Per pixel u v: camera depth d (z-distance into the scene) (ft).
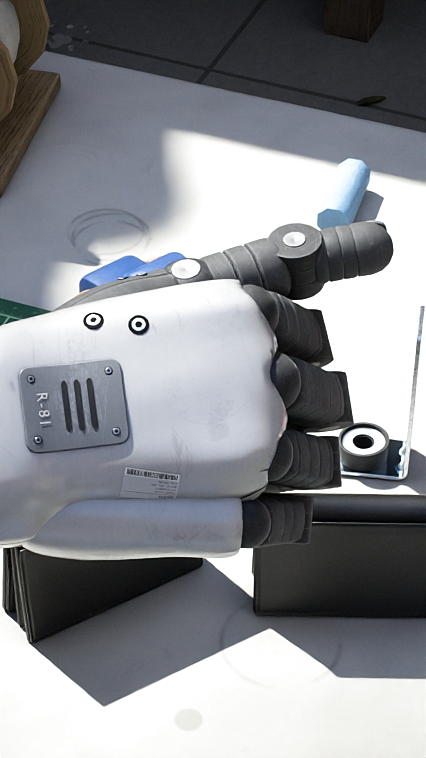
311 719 2.915
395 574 3.009
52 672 2.983
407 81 8.586
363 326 3.644
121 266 3.592
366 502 2.953
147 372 2.381
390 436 3.406
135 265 3.590
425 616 3.065
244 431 2.381
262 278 2.558
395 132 4.158
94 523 2.373
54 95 4.245
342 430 3.346
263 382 2.401
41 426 2.348
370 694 2.953
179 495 2.387
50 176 4.022
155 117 4.199
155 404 2.373
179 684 2.966
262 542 2.445
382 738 2.887
